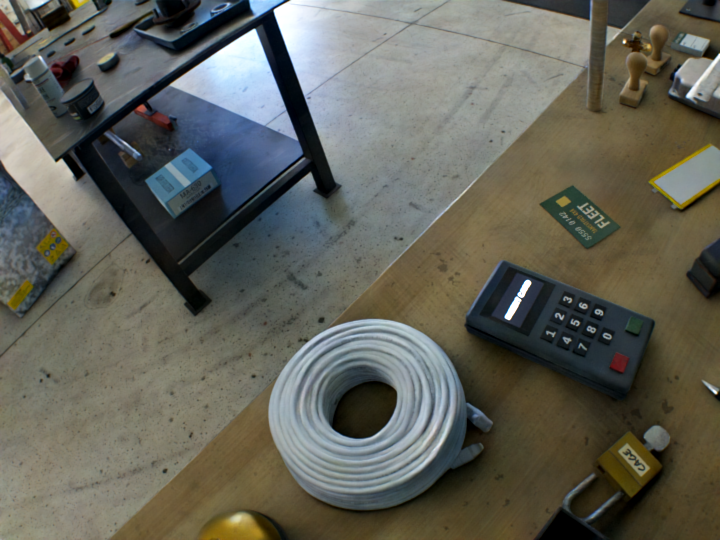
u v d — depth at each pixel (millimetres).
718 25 747
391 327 453
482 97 2318
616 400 410
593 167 593
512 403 436
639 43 698
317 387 430
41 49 2001
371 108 2455
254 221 2120
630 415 398
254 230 2084
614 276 491
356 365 440
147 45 1522
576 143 627
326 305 1756
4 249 1960
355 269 1827
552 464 391
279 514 418
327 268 1861
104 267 2181
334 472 379
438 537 376
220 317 1831
